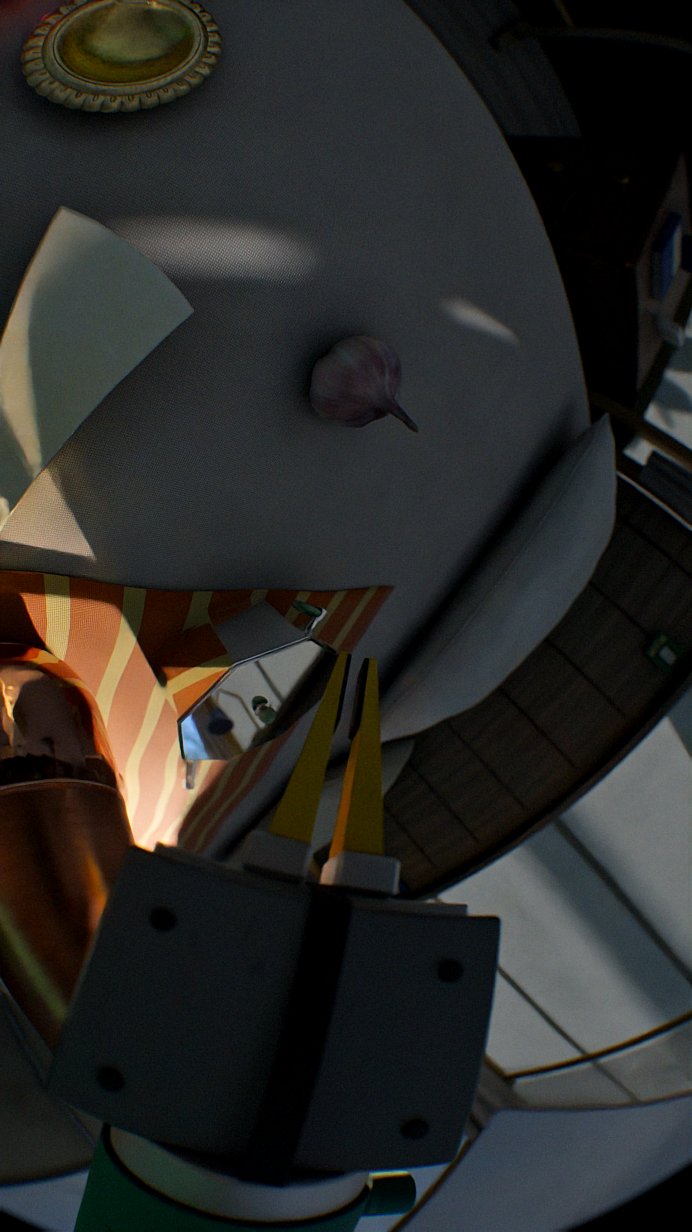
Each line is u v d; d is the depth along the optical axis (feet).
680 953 1.325
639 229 0.835
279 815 0.337
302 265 0.486
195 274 0.419
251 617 0.907
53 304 0.283
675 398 1.968
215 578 0.871
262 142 0.290
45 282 0.259
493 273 0.669
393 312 0.638
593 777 2.108
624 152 0.636
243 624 0.882
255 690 0.868
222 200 0.347
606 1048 1.179
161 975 0.177
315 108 0.259
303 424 0.726
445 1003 0.175
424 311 0.670
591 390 2.388
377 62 0.187
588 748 2.266
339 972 0.192
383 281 0.575
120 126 0.188
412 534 1.247
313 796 0.357
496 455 1.241
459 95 0.259
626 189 0.769
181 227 0.354
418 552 1.352
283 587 1.038
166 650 0.907
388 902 0.283
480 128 0.335
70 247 0.246
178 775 1.416
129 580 0.730
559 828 2.553
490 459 1.234
